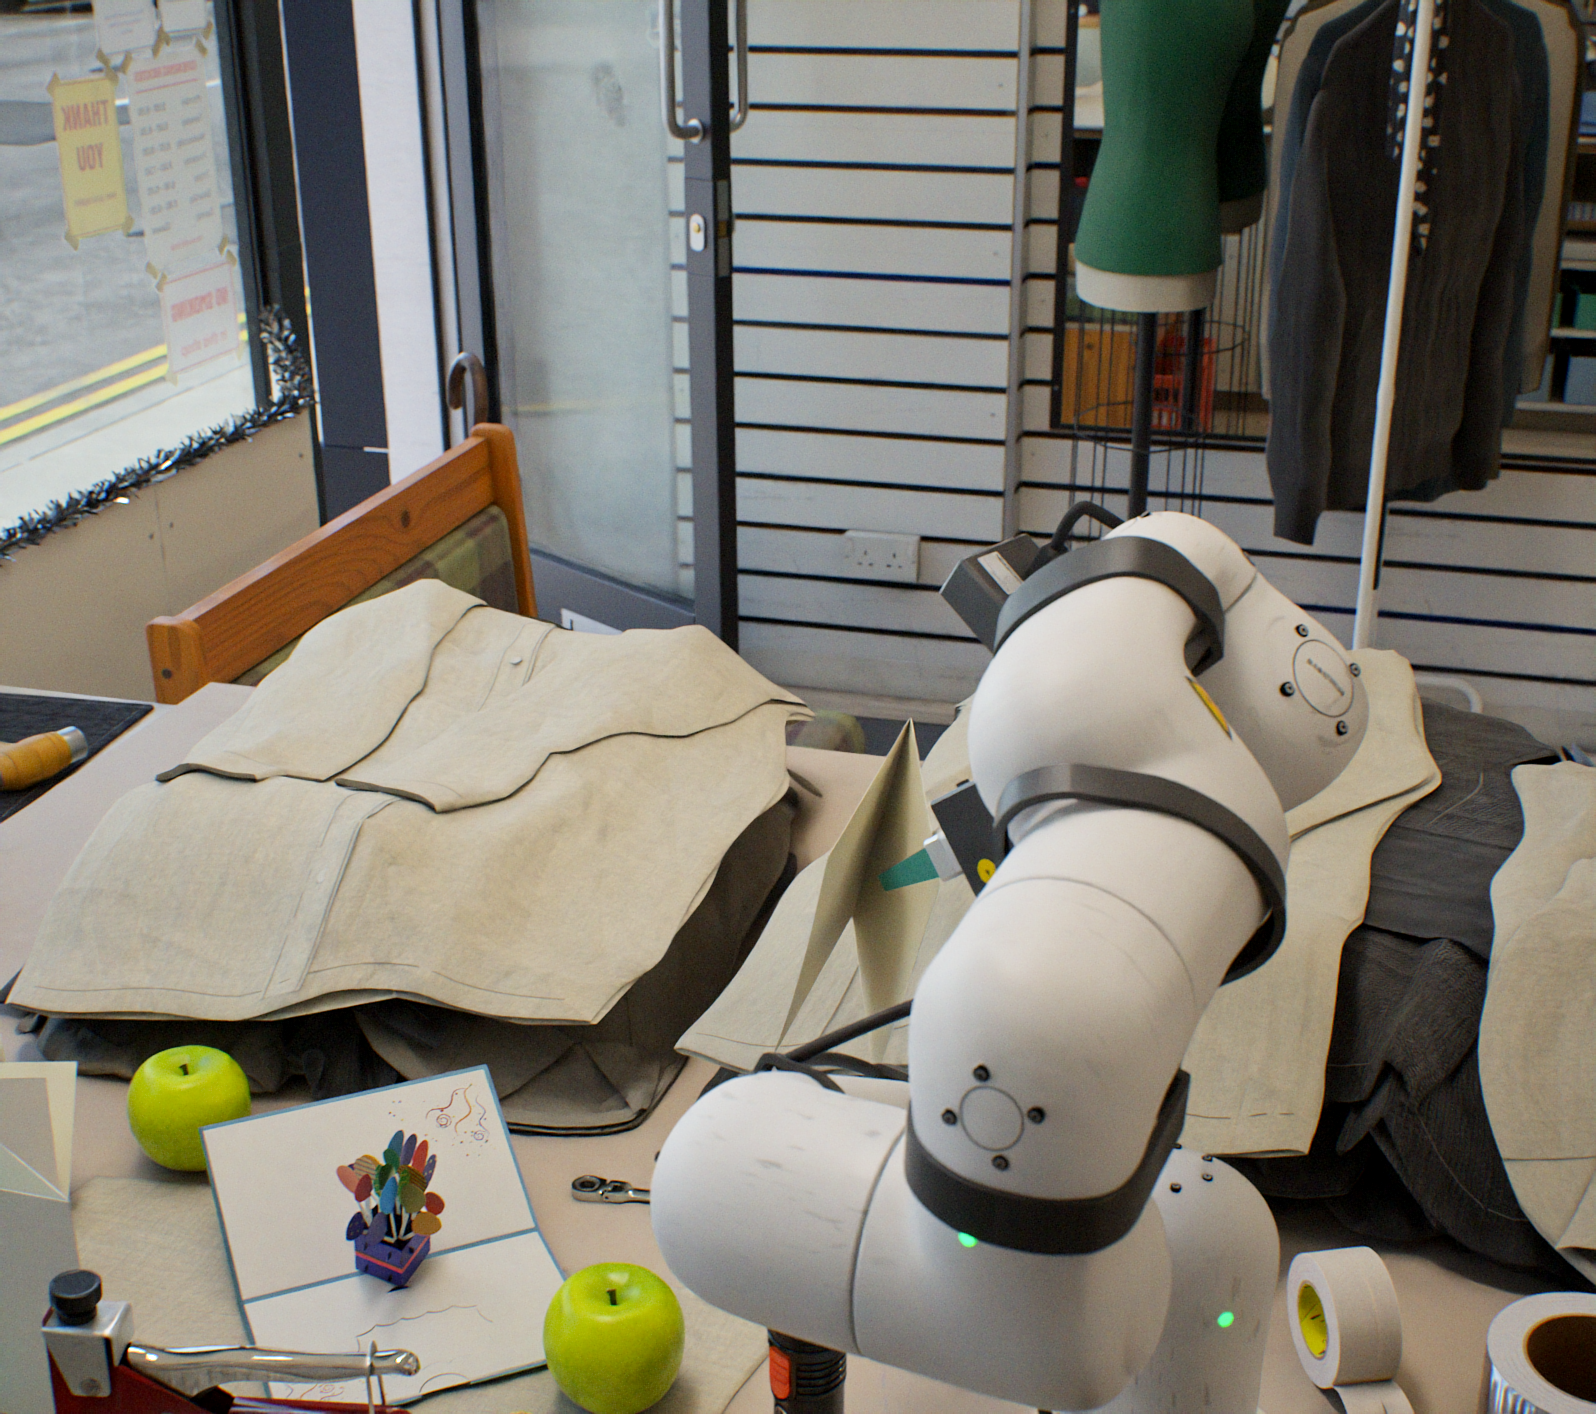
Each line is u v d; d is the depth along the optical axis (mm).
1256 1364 863
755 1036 1349
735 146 4013
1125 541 758
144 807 1512
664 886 1493
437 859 1450
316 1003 1409
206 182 3294
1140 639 721
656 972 1533
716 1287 699
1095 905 644
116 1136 1413
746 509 4284
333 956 1411
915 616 4266
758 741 1690
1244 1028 1253
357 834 1436
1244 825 703
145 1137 1345
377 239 4400
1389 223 3113
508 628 1803
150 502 2566
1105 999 616
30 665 2375
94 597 2477
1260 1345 860
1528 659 4028
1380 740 1567
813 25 3887
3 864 1785
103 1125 1425
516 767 1560
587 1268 1165
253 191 3405
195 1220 1324
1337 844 1439
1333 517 4032
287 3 4262
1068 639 721
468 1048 1438
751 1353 1204
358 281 4446
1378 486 3110
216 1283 1268
